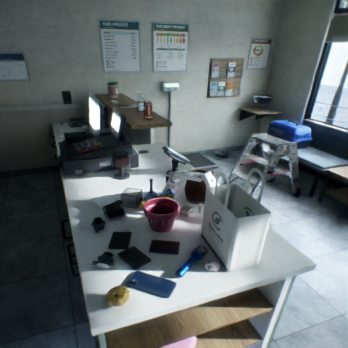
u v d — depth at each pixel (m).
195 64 3.684
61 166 1.753
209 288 0.920
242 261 0.977
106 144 1.734
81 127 3.268
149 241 1.134
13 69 3.029
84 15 3.003
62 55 3.122
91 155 1.674
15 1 2.755
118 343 0.998
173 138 4.138
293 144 2.795
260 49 3.880
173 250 1.072
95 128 2.571
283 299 1.130
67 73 3.230
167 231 1.193
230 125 4.364
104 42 3.192
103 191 1.512
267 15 3.677
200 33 3.505
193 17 3.383
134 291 0.903
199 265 1.015
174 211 1.129
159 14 3.242
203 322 1.080
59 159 1.840
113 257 1.045
